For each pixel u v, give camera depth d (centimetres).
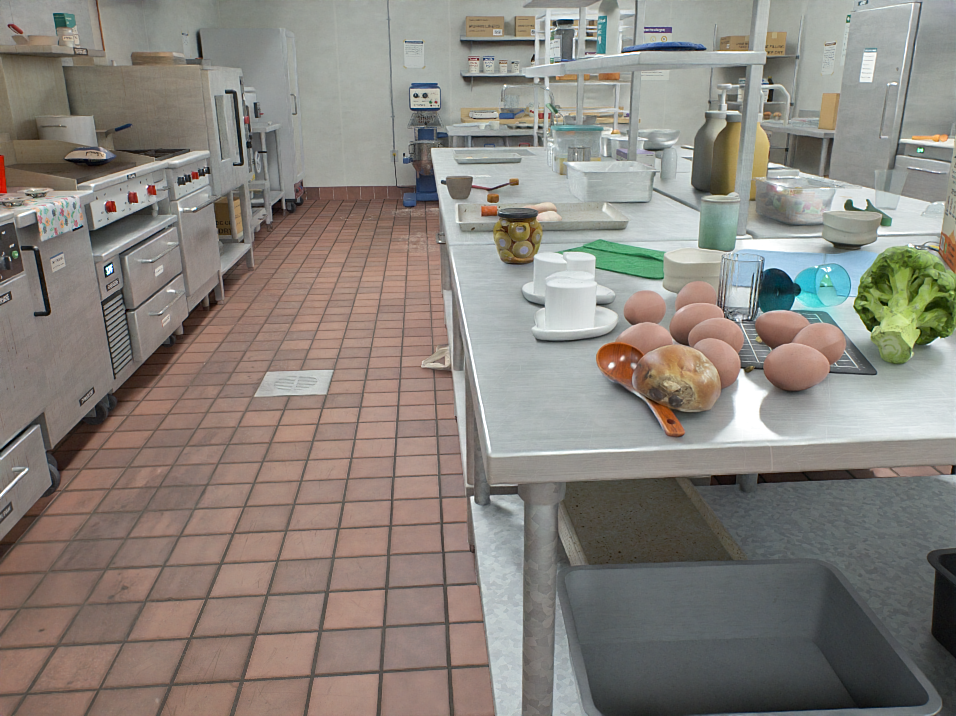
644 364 90.2
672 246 182.4
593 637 148.1
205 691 171.9
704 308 110.8
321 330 422.9
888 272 110.8
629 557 161.3
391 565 216.4
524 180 306.2
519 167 353.0
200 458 278.8
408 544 226.2
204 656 182.4
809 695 135.8
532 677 97.7
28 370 234.1
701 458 83.5
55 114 406.6
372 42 845.0
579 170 244.8
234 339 408.2
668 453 82.9
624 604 146.7
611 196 246.3
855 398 94.7
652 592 146.3
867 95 517.7
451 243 188.9
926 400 94.0
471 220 217.1
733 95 849.9
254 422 308.2
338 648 184.8
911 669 119.8
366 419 310.5
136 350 331.0
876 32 505.4
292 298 485.6
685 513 177.6
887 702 124.8
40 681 175.0
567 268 134.2
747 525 188.5
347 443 289.8
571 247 181.9
